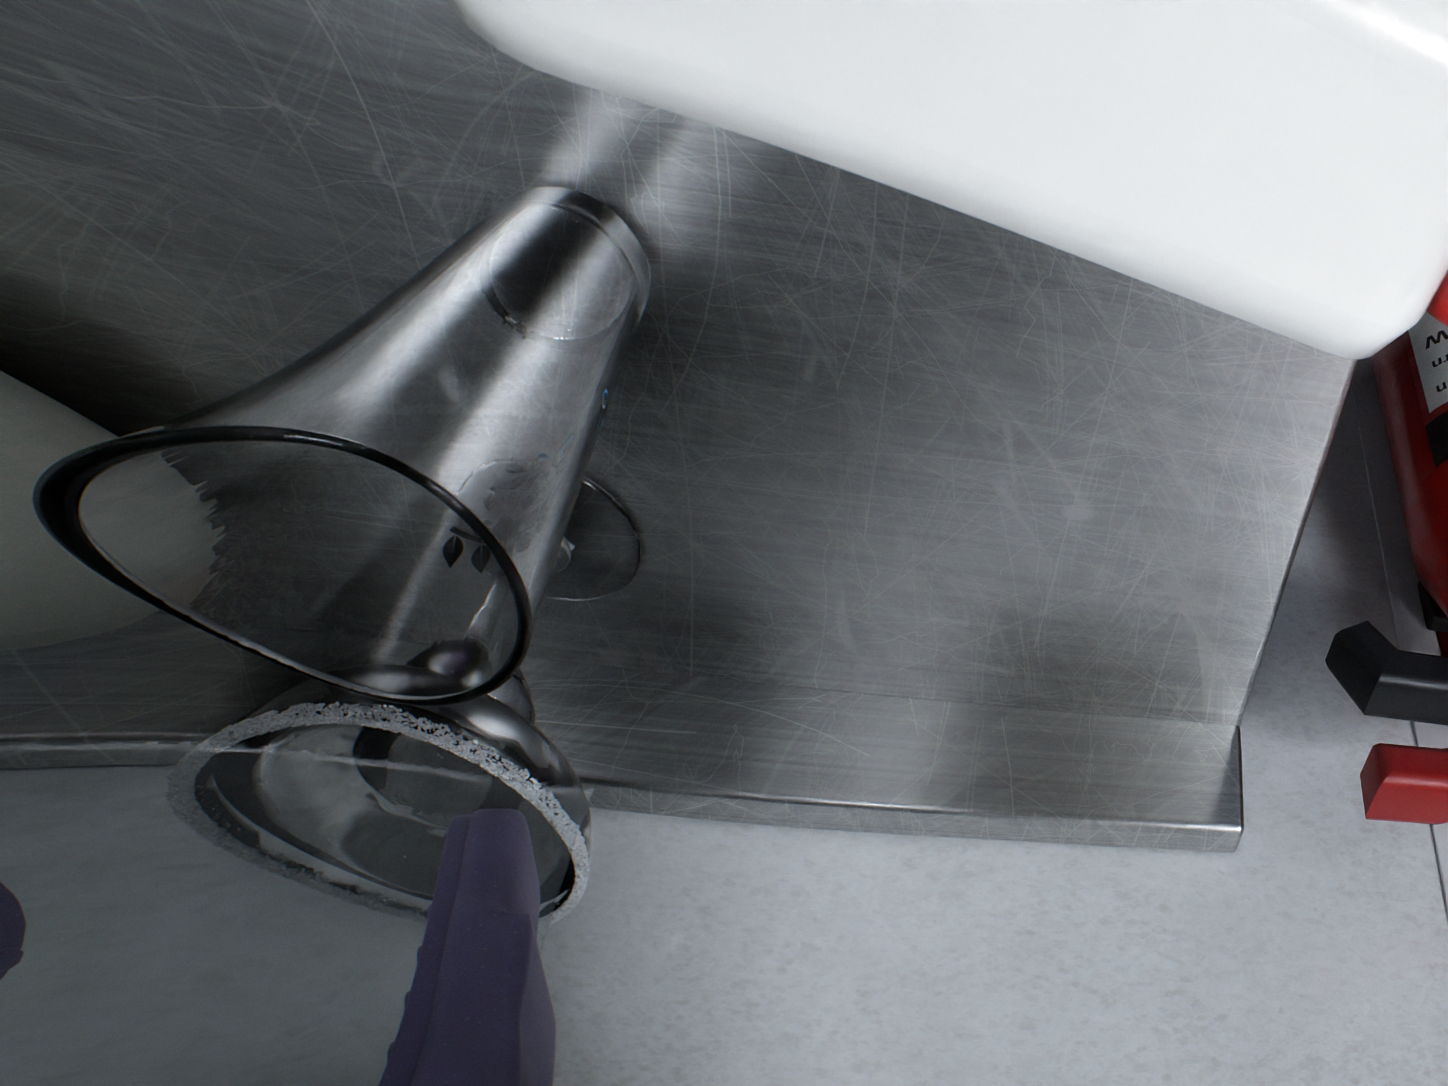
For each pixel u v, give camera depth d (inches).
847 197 14.25
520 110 12.76
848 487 17.22
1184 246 3.03
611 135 13.22
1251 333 16.22
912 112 2.74
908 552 18.19
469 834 6.06
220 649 16.86
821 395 16.11
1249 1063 18.30
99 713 15.87
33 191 13.03
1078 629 19.77
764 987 16.98
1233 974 19.30
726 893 17.82
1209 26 2.67
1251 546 18.93
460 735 12.20
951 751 19.84
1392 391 28.05
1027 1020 17.80
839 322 15.39
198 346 14.20
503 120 12.80
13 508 13.46
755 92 2.66
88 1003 14.29
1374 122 2.86
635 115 13.12
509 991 5.20
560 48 2.53
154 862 15.40
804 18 2.56
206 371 14.44
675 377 15.62
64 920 14.86
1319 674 24.84
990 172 2.85
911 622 19.21
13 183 12.99
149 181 12.91
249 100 12.36
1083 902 19.47
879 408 16.36
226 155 12.72
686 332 15.19
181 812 12.24
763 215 14.26
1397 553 28.51
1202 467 17.71
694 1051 15.98
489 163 13.12
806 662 19.55
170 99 12.38
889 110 2.73
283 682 16.74
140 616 14.61
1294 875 21.01
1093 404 16.72
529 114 12.82
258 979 14.63
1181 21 2.66
